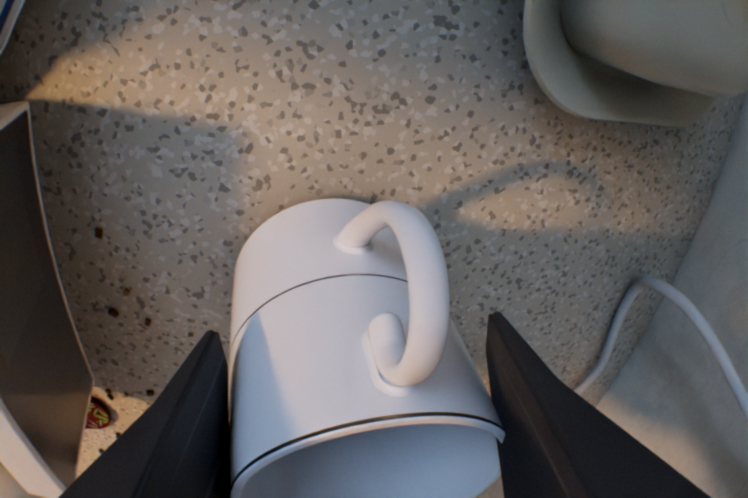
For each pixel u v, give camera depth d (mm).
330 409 83
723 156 183
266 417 88
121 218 138
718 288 198
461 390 93
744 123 170
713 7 82
